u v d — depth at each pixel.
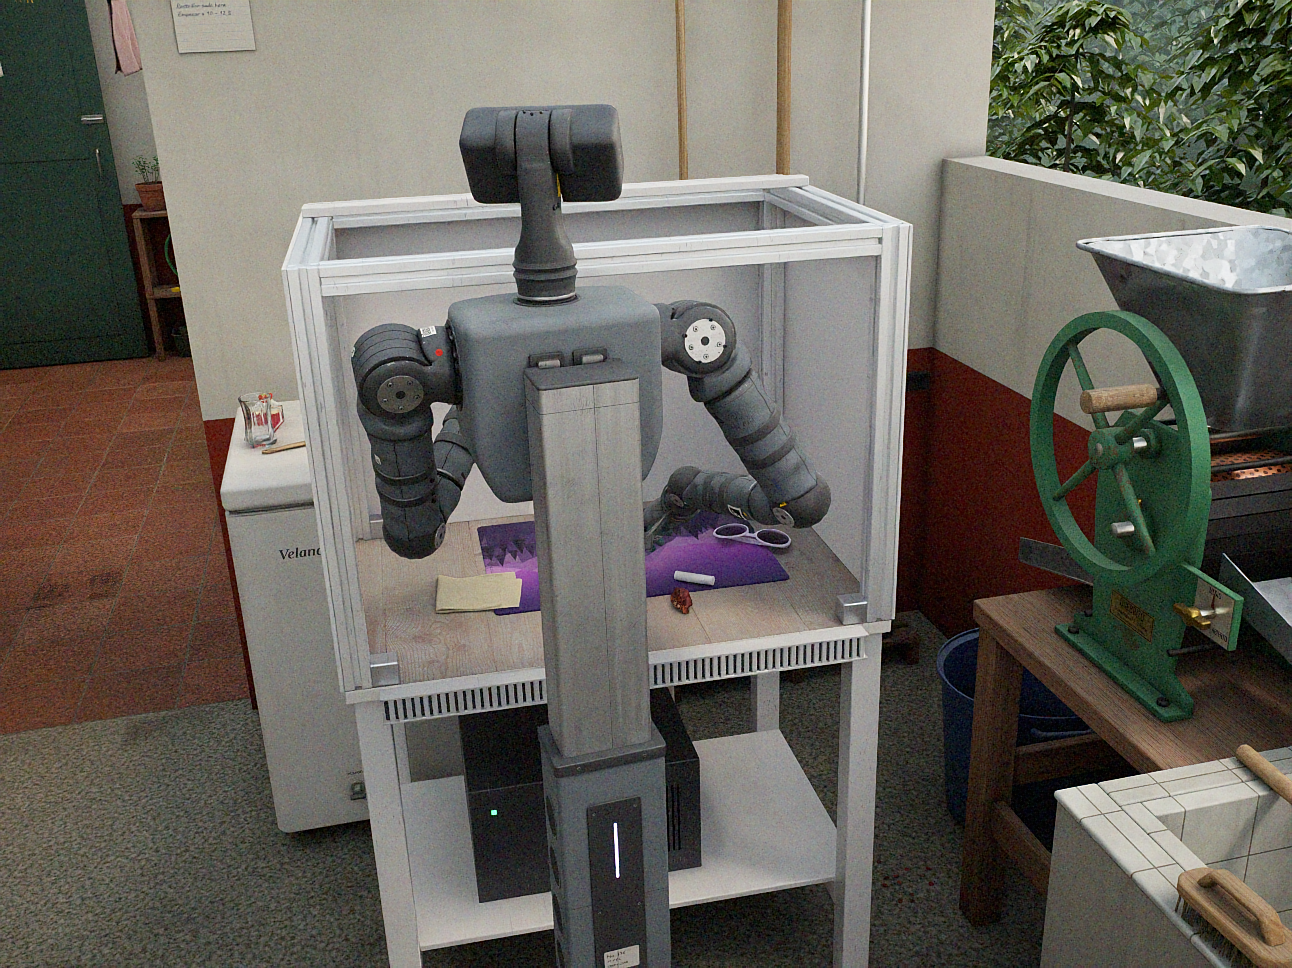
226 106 2.718
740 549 2.213
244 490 2.373
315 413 1.645
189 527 4.413
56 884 2.599
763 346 2.347
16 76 6.065
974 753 2.292
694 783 2.153
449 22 2.769
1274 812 1.598
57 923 2.486
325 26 2.710
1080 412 2.689
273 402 2.680
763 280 2.302
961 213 3.102
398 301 2.212
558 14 2.819
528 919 2.108
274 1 2.669
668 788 2.146
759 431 1.550
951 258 3.181
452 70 2.805
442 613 2.022
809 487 1.597
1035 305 2.815
